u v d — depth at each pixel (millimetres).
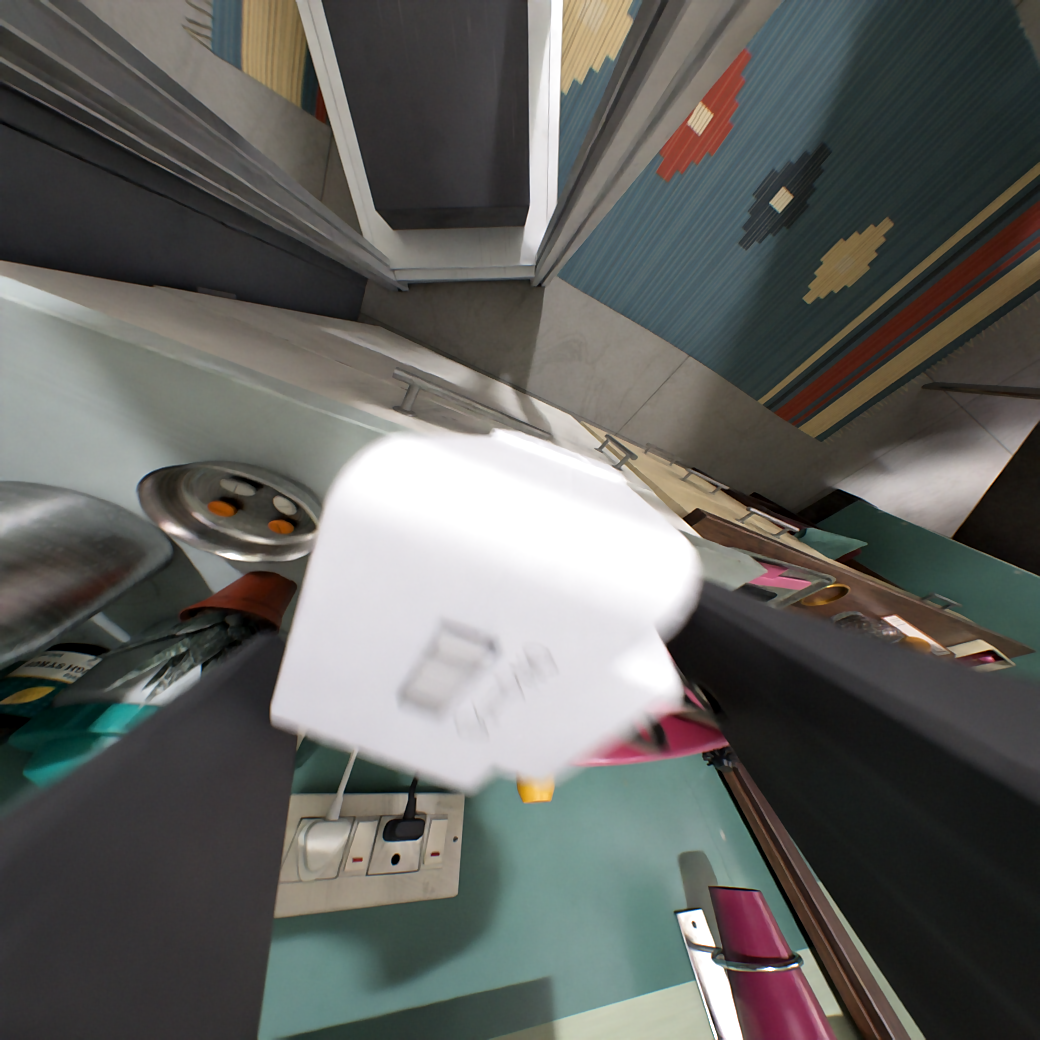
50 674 261
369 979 251
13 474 163
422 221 520
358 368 298
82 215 220
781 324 804
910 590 932
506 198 472
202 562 217
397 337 681
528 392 901
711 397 935
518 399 665
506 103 411
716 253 699
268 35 489
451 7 362
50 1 139
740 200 642
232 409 144
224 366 141
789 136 585
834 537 767
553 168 518
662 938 345
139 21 479
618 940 329
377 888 273
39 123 185
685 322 791
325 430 153
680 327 799
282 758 50
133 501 178
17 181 188
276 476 158
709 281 734
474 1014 258
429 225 538
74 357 127
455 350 816
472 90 403
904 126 582
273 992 231
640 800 460
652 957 329
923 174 627
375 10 361
